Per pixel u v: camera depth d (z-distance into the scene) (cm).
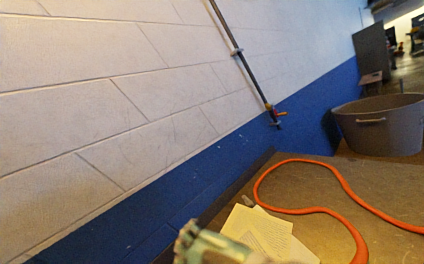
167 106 42.3
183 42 47.5
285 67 93.0
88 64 32.0
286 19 100.7
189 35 49.3
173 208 40.7
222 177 52.7
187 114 46.1
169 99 42.8
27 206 25.1
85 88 31.3
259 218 40.7
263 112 72.9
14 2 26.3
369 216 30.4
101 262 30.4
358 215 31.4
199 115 48.9
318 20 151.4
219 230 42.4
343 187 38.7
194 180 45.6
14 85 25.4
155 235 37.3
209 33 55.0
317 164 52.9
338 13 226.8
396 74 327.1
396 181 35.1
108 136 33.0
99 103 32.6
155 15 42.5
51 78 28.3
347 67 233.9
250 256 9.6
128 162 35.0
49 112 27.7
